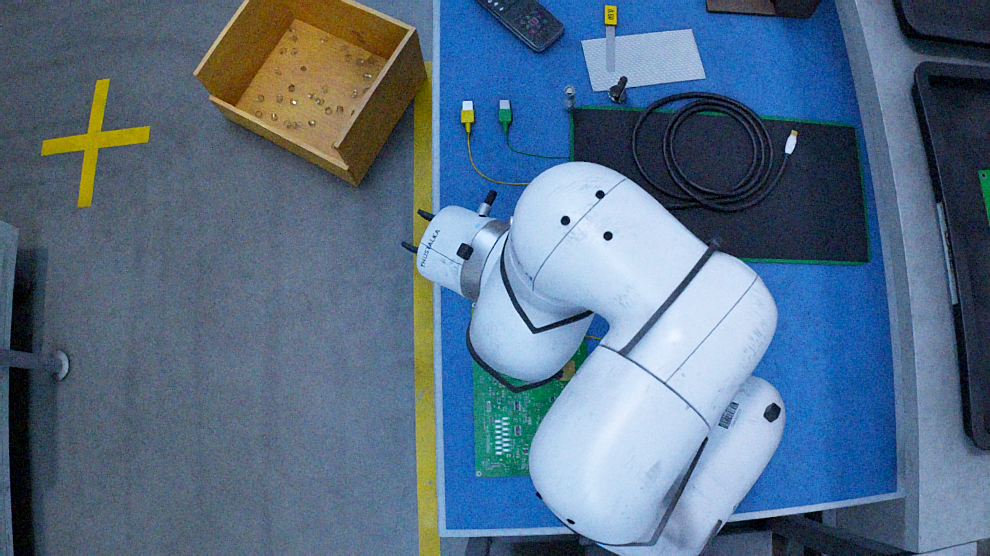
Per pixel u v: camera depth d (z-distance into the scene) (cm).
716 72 87.8
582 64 88.0
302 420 168.6
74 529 162.8
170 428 168.2
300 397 169.6
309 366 171.0
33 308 173.8
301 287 174.5
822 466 78.8
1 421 147.1
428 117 182.2
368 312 173.3
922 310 42.0
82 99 185.1
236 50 168.2
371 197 178.5
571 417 36.6
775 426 52.5
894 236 44.0
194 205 178.6
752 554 141.2
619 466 35.0
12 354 146.6
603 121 86.3
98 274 175.5
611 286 37.0
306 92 182.2
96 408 168.9
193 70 185.8
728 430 52.2
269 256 176.0
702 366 35.8
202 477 166.0
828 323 81.9
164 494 165.1
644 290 36.5
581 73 87.8
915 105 44.2
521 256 39.7
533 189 39.1
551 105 87.0
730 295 36.4
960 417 40.6
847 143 85.9
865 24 45.7
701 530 50.8
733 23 89.2
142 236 177.2
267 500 165.1
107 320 173.2
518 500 78.6
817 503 78.0
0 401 147.6
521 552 162.8
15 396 169.3
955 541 39.1
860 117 86.8
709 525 51.2
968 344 39.0
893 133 44.2
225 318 173.2
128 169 180.7
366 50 184.3
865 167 85.5
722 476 51.4
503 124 85.8
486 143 86.1
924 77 42.3
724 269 37.0
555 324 47.7
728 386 36.6
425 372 170.6
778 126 86.3
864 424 79.7
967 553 76.2
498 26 89.0
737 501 52.4
